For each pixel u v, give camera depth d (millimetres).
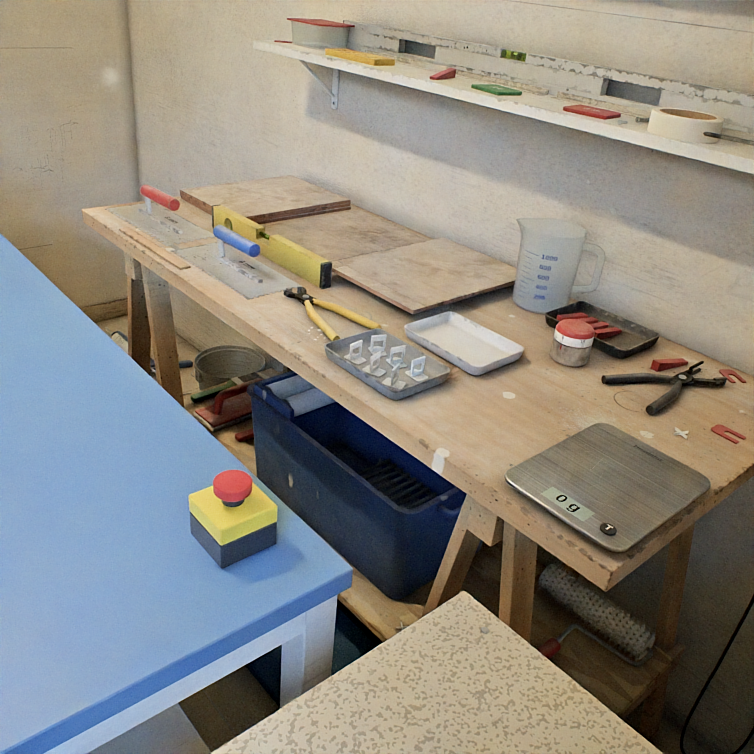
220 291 1336
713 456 998
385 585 1434
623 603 1572
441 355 1173
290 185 1894
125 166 2756
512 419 1037
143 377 1084
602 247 1383
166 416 1000
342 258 1512
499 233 1560
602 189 1351
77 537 786
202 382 2304
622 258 1358
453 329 1272
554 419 1047
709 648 1439
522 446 980
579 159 1371
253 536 772
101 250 2833
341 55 1542
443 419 1022
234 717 1483
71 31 2441
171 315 1647
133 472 890
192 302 2743
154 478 883
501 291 1450
